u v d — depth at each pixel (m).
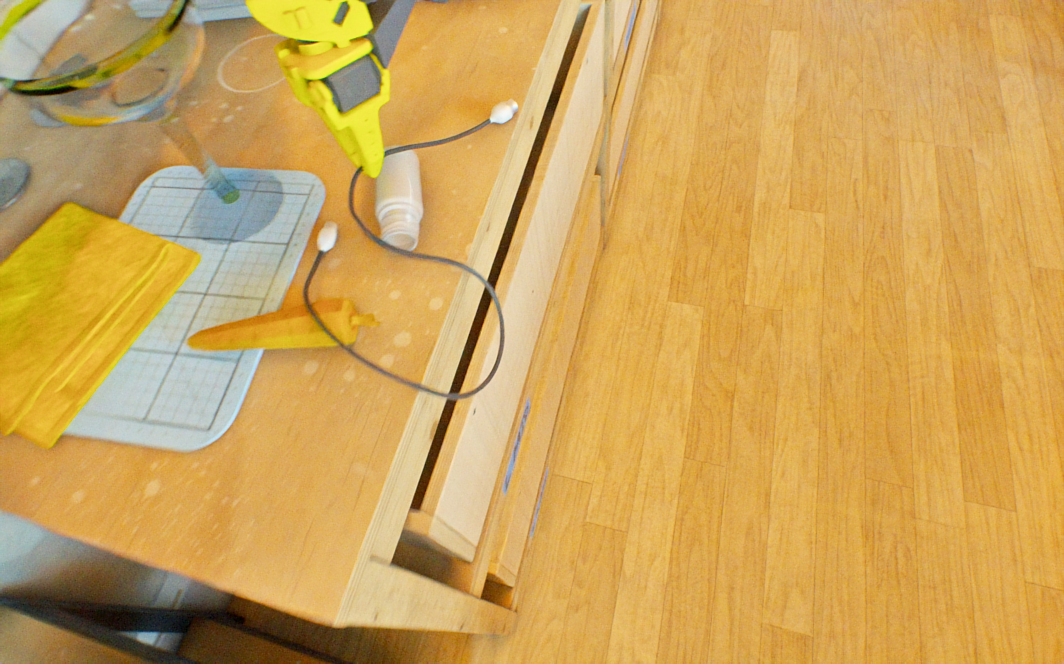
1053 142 1.415
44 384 0.408
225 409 0.389
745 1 1.816
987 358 1.181
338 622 0.325
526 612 1.063
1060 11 1.625
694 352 1.268
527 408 0.811
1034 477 1.065
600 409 1.232
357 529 0.343
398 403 0.379
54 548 0.776
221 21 0.622
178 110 0.557
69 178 0.529
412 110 0.515
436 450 0.725
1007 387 1.148
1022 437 1.100
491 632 0.827
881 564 1.028
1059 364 1.157
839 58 1.644
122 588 0.896
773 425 1.170
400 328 0.407
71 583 0.809
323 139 0.512
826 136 1.513
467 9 0.578
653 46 1.768
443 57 0.546
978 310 1.233
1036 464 1.075
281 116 0.534
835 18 1.727
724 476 1.134
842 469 1.113
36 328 0.433
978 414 1.130
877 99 1.553
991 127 1.461
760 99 1.606
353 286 0.430
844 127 1.520
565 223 0.853
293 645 1.003
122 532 0.360
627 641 1.021
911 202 1.383
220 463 0.374
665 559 1.076
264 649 0.988
